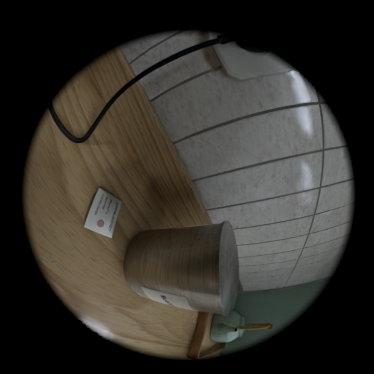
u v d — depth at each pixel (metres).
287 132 0.131
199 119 0.153
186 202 0.226
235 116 0.140
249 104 0.126
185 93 0.135
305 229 0.219
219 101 0.133
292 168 0.157
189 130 0.165
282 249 0.277
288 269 0.342
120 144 0.166
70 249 0.087
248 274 0.408
